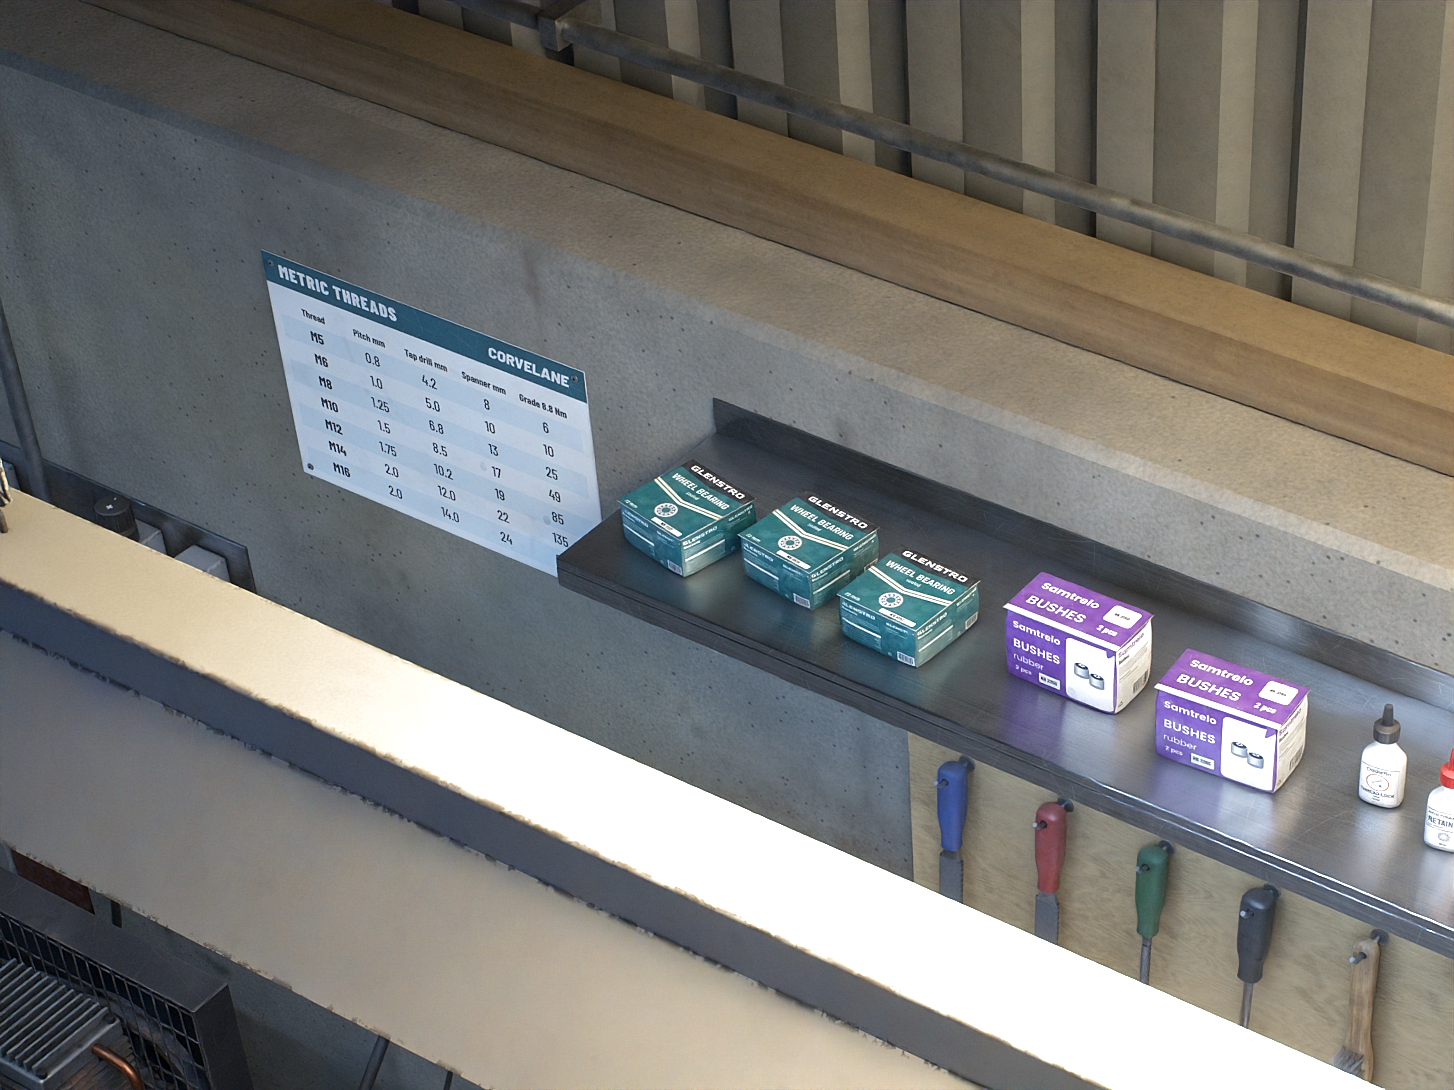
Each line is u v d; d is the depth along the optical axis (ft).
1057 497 9.578
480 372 10.808
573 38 9.345
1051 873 10.230
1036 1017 4.769
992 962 4.858
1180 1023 4.752
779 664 9.474
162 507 12.454
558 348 10.509
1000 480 9.676
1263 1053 4.702
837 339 9.850
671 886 5.005
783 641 9.467
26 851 5.697
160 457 12.255
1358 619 9.165
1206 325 9.427
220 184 11.037
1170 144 9.436
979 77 9.707
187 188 11.159
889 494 9.973
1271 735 8.767
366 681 5.398
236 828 5.486
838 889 4.987
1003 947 4.882
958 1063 4.838
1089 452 9.414
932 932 4.910
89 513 12.764
